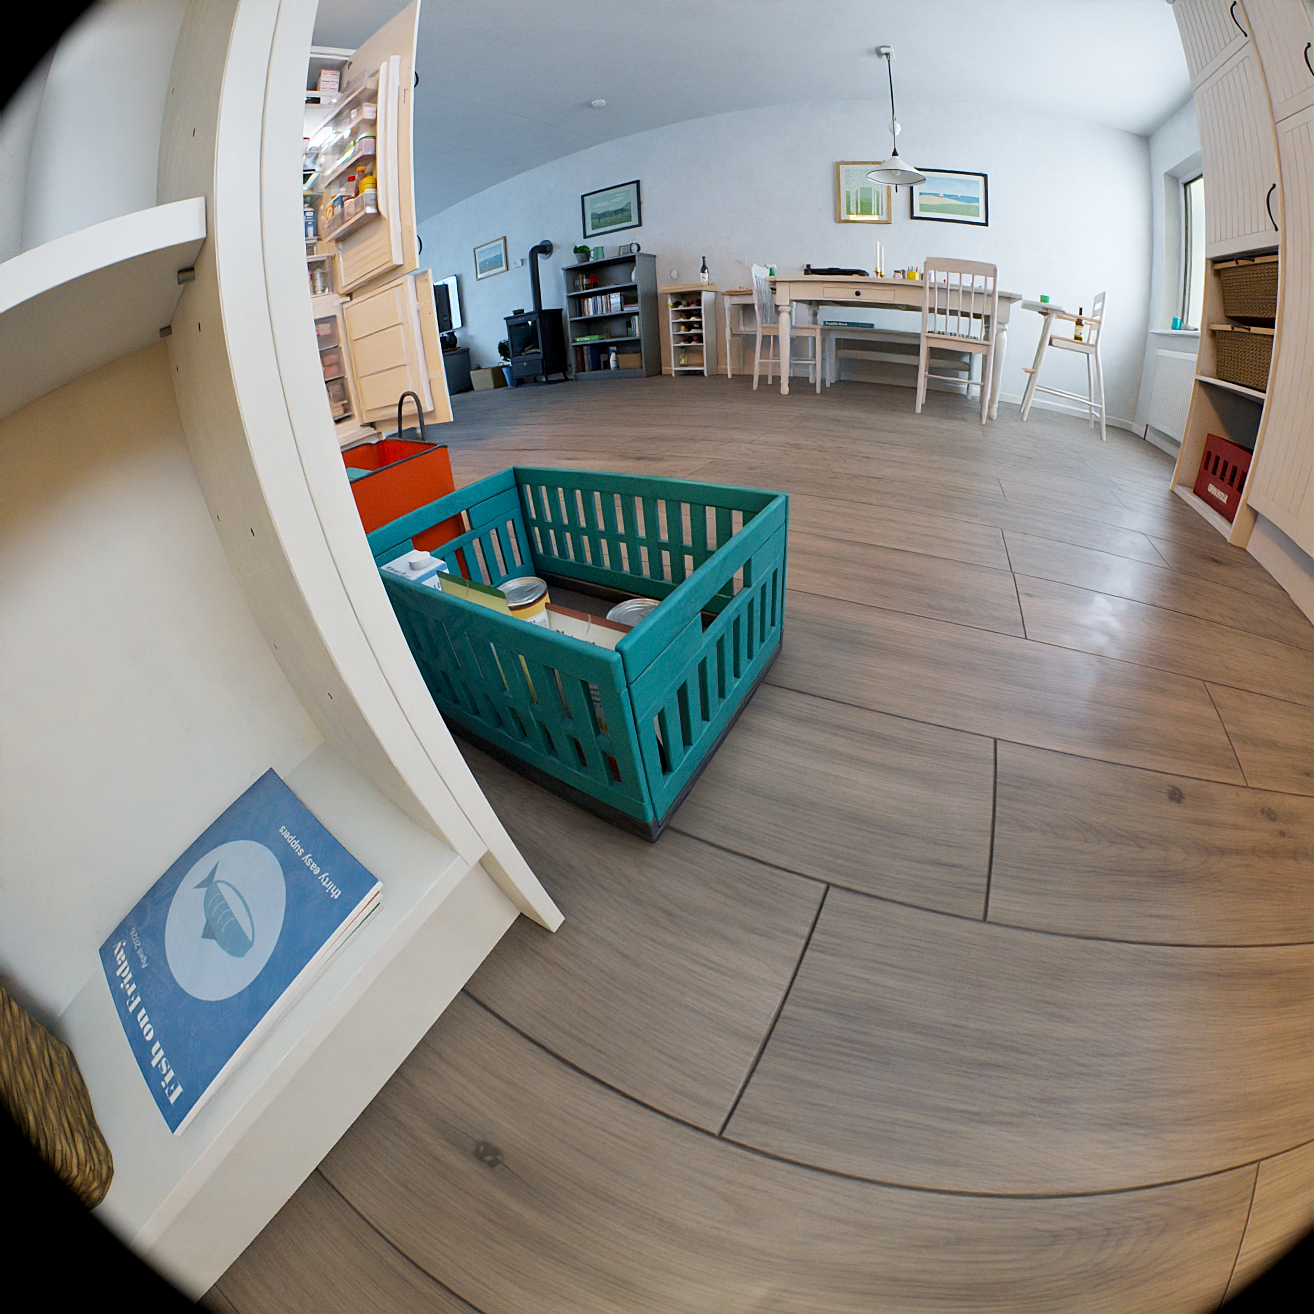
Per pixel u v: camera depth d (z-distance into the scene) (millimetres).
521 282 4444
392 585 432
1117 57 806
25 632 82
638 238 3741
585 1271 102
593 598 809
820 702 597
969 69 1560
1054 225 2313
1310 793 303
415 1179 140
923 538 1001
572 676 344
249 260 87
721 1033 281
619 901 384
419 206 3816
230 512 166
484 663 406
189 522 192
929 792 466
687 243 3615
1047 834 396
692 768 479
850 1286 87
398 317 1604
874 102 2309
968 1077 220
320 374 130
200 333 103
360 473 654
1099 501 1260
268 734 267
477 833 260
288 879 194
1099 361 2048
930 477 1381
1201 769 408
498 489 729
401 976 239
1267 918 215
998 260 2686
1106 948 276
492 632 368
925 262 1938
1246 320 840
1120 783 427
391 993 228
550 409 2861
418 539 681
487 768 515
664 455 1631
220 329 92
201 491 196
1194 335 1639
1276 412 717
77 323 52
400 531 584
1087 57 945
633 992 311
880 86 2077
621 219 3674
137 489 152
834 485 1305
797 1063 255
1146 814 383
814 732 555
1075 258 2376
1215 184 649
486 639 379
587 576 795
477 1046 255
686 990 313
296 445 131
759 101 2538
